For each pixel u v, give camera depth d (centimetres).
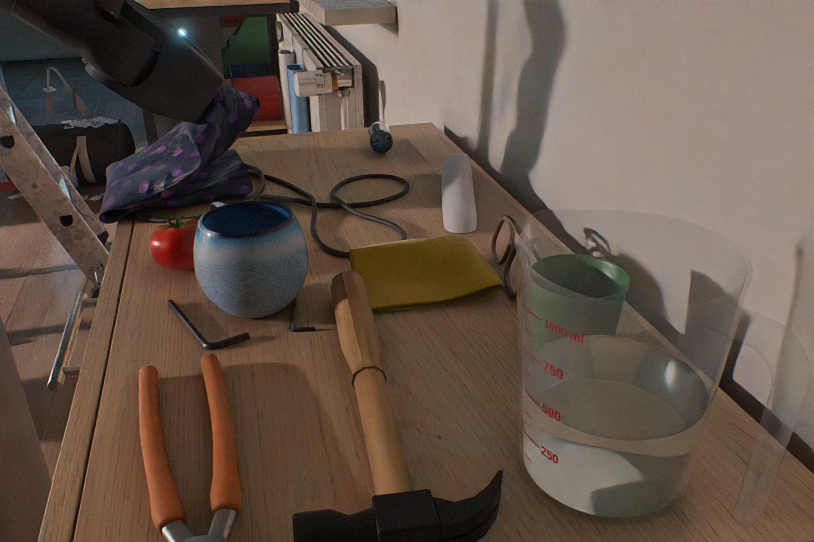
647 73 59.9
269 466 45.7
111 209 80.1
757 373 51.4
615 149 66.4
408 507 39.1
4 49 563.1
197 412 50.6
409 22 130.0
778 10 45.3
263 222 65.0
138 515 42.1
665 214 59.9
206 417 50.1
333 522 38.0
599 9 66.0
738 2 48.6
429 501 39.5
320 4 140.8
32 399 176.1
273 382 53.7
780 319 48.5
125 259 73.1
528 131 84.9
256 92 313.1
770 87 46.7
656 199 60.9
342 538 37.9
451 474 44.8
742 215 50.8
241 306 59.2
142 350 57.8
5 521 113.2
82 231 207.8
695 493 43.1
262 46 392.5
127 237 77.9
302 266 60.7
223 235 57.0
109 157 302.8
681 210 57.7
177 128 85.7
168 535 39.2
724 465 45.2
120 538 40.6
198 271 59.3
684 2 54.1
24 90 475.4
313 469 45.4
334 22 135.5
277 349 57.7
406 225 79.5
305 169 96.7
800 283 46.3
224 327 60.8
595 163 70.3
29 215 281.7
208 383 51.5
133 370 55.3
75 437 48.6
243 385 53.4
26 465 112.8
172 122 400.2
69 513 42.5
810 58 43.3
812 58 43.1
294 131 180.9
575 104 72.8
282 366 55.5
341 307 58.2
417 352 57.0
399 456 43.1
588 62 69.2
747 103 49.0
